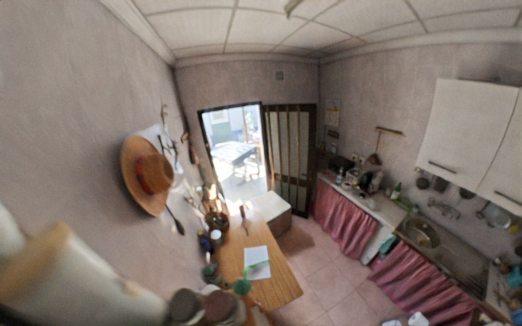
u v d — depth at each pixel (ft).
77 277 0.171
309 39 3.621
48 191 0.338
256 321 1.073
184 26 2.086
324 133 7.443
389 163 4.260
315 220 7.073
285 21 2.544
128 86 1.443
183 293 0.586
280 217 5.953
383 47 3.054
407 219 3.217
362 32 2.679
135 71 1.615
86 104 0.716
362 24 2.276
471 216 1.653
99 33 0.701
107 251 0.689
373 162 4.732
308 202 6.668
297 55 5.370
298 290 2.481
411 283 2.283
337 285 3.930
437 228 2.521
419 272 2.132
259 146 14.282
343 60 4.804
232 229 4.346
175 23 1.876
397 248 2.876
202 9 1.707
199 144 5.633
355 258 4.691
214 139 21.283
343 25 2.506
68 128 0.535
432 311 1.531
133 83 1.578
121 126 1.285
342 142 6.402
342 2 1.634
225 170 13.622
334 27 2.681
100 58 0.814
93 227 0.639
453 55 1.431
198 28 2.328
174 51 3.130
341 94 5.599
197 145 5.613
